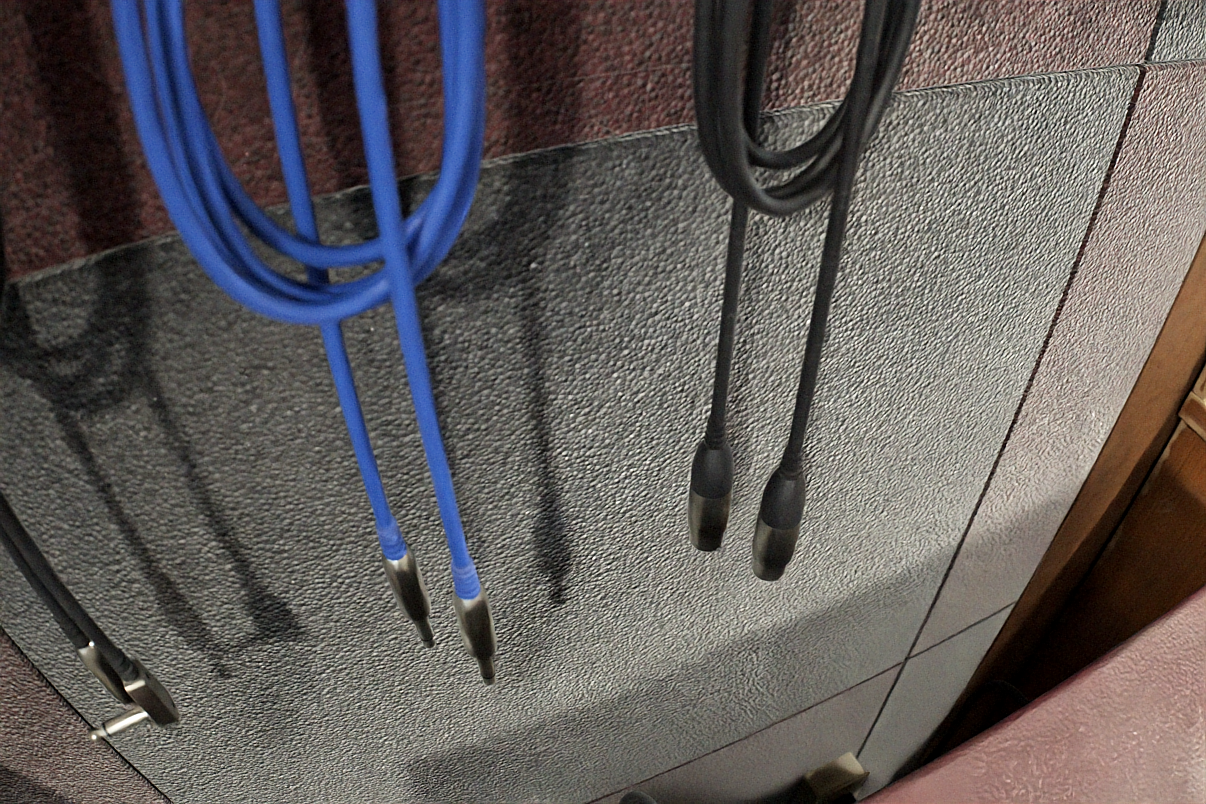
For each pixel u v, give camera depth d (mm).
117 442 278
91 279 240
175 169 167
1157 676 357
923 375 509
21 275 223
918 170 400
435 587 415
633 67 297
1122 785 315
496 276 323
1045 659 1054
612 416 401
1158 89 454
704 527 395
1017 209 456
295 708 422
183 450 296
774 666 673
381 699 453
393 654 432
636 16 286
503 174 298
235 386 293
